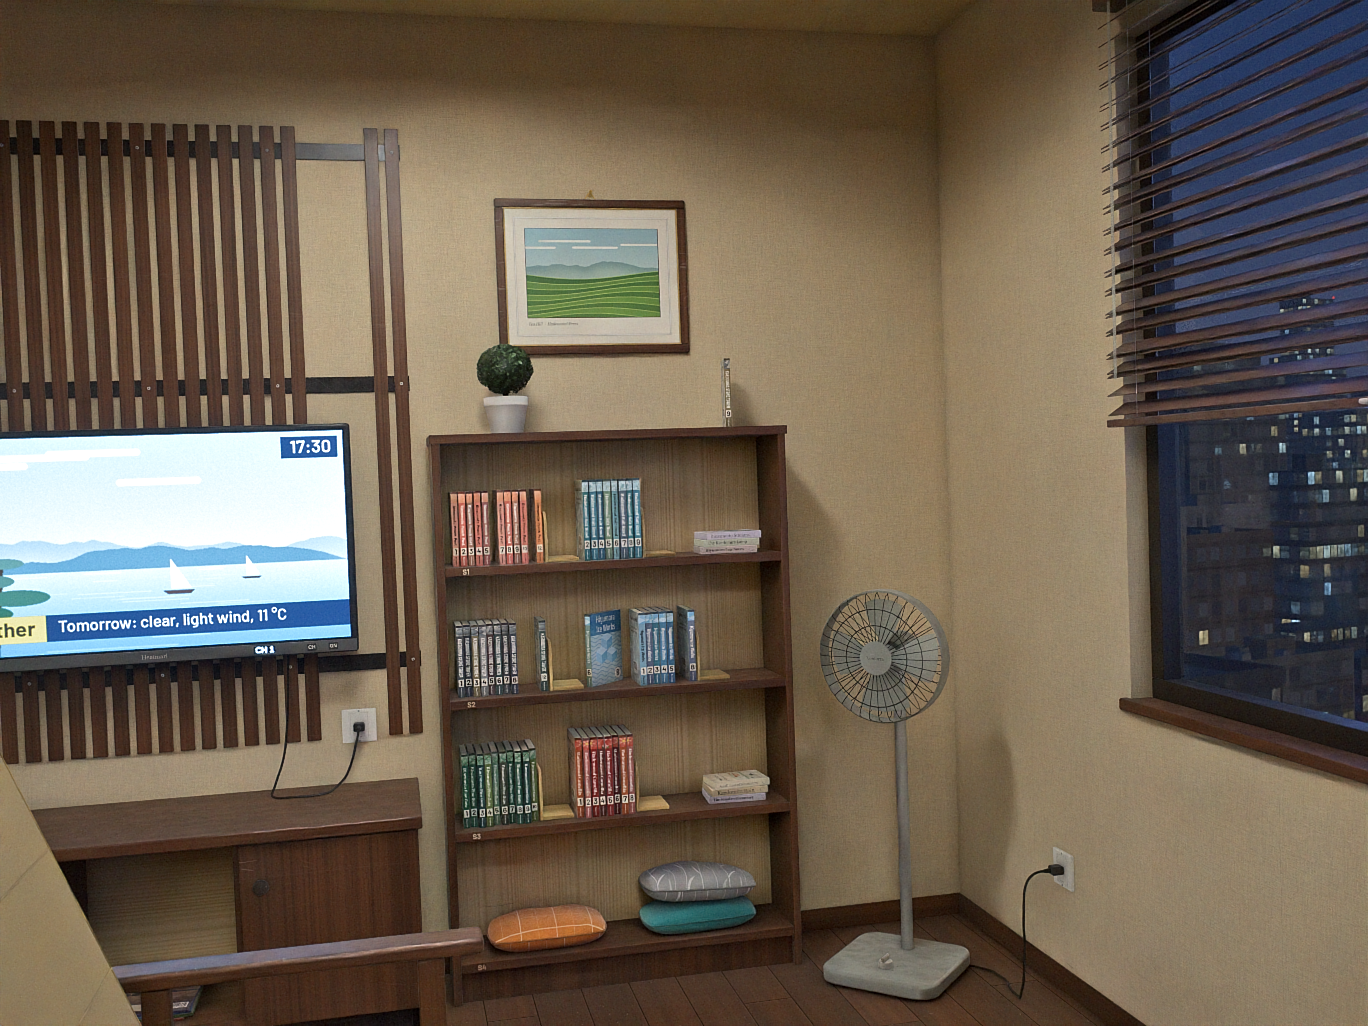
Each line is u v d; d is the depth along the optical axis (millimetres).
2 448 3005
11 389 3093
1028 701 3225
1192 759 2567
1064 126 2942
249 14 3201
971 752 3559
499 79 3339
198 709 3210
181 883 3182
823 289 3544
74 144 3112
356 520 3284
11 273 3088
